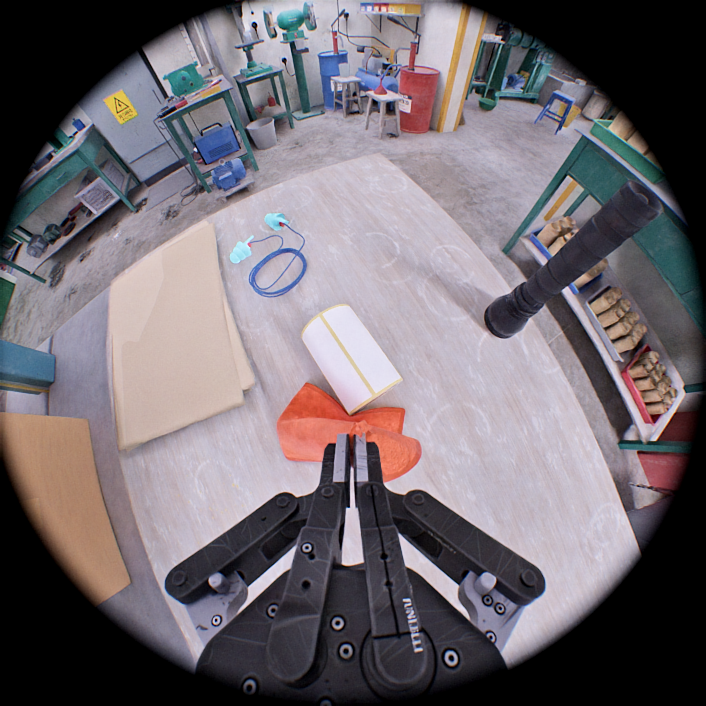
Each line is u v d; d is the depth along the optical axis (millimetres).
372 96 1421
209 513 240
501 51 1619
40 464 188
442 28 976
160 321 321
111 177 1460
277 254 352
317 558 56
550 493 219
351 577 54
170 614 200
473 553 55
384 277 329
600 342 851
